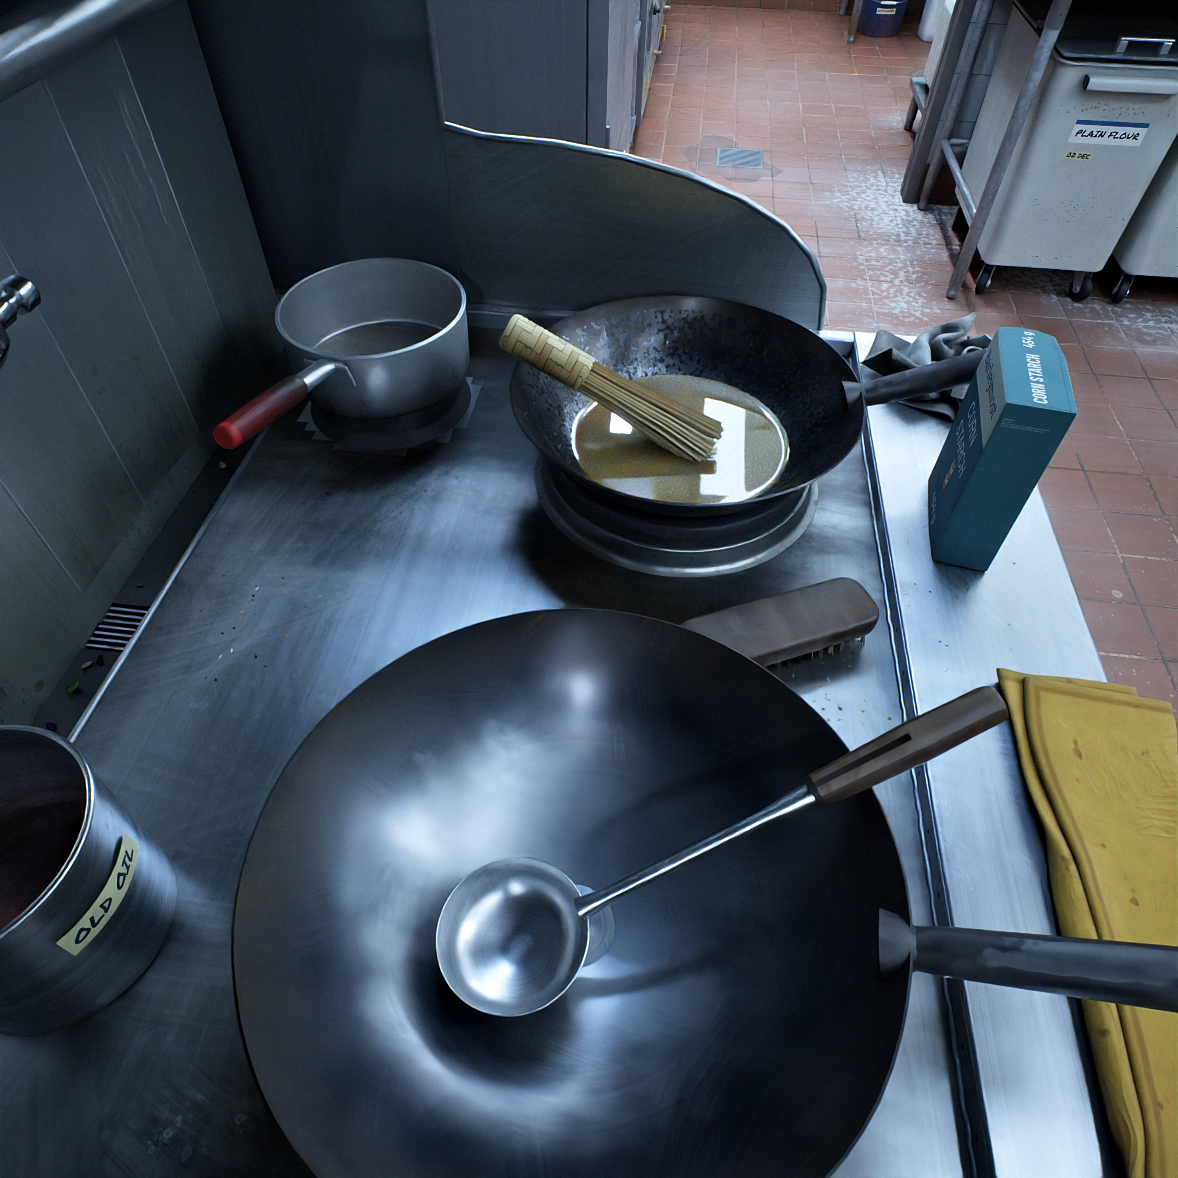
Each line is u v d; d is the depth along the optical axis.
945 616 0.751
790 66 4.289
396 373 0.863
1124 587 1.873
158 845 0.605
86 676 0.782
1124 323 2.634
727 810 0.587
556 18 1.886
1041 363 0.690
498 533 0.852
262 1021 0.437
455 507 0.877
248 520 0.861
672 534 0.793
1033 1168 0.475
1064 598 0.767
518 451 0.940
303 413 0.984
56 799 0.589
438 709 0.602
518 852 0.598
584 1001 0.536
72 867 0.465
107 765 0.669
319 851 0.528
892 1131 0.507
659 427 0.849
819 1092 0.434
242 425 0.710
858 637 0.732
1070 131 2.319
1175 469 2.151
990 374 0.716
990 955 0.438
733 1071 0.474
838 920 0.504
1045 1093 0.500
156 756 0.675
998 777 0.642
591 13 1.874
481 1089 0.478
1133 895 0.569
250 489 0.893
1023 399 0.655
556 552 0.834
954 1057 0.533
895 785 0.664
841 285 2.775
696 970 0.537
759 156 3.496
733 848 0.575
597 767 0.623
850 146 3.581
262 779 0.662
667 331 0.957
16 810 0.581
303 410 0.988
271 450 0.937
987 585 0.777
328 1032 0.463
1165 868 0.581
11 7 0.387
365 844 0.553
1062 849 0.581
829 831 0.535
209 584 0.801
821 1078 0.440
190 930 0.583
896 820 0.644
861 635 0.730
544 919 0.555
